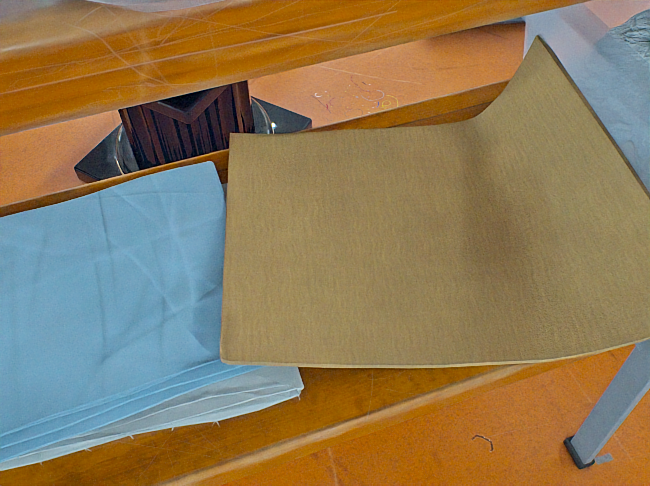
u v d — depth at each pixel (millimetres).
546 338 396
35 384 372
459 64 1302
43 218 447
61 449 361
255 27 136
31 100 132
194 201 456
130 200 456
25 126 137
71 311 402
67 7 124
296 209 458
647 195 381
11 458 357
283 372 383
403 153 495
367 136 506
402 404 377
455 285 421
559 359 389
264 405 375
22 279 417
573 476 806
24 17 123
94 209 451
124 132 1121
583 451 794
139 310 401
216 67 141
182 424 369
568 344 390
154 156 1047
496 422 849
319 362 377
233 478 369
